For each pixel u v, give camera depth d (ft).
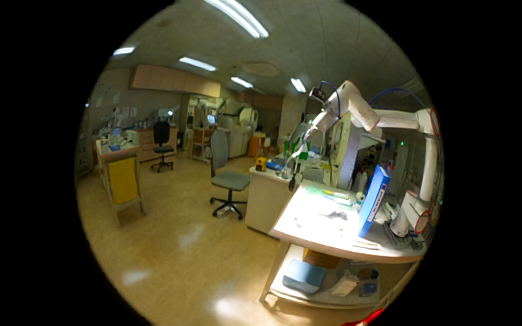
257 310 2.548
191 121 15.773
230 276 3.508
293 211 2.491
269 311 2.539
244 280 3.455
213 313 2.233
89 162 5.647
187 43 5.932
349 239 1.836
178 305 2.107
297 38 5.159
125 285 1.642
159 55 6.685
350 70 6.794
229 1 2.419
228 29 4.877
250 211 5.485
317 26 3.636
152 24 2.402
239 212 6.238
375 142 3.485
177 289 2.581
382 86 6.567
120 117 6.530
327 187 3.797
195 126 12.557
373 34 2.223
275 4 2.696
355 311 2.023
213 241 4.724
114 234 3.131
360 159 6.226
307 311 2.486
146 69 7.744
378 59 3.880
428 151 0.948
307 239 1.841
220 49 7.376
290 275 2.693
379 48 2.932
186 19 3.279
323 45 5.123
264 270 3.902
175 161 11.707
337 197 3.213
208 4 2.484
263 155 18.439
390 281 2.572
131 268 2.401
